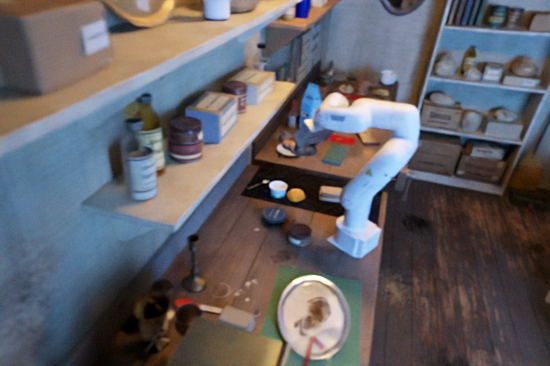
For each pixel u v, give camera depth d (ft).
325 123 4.149
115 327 3.633
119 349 3.565
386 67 11.895
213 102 3.955
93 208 2.920
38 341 2.855
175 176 3.314
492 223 10.598
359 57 11.981
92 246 3.183
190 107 3.806
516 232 10.331
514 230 10.398
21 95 1.701
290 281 4.316
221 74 4.891
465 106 11.784
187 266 4.444
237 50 5.236
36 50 1.642
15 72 1.679
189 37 2.753
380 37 11.561
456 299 8.294
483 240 9.975
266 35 6.197
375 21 11.405
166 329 3.490
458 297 8.343
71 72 1.834
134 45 2.485
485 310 8.103
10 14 1.575
